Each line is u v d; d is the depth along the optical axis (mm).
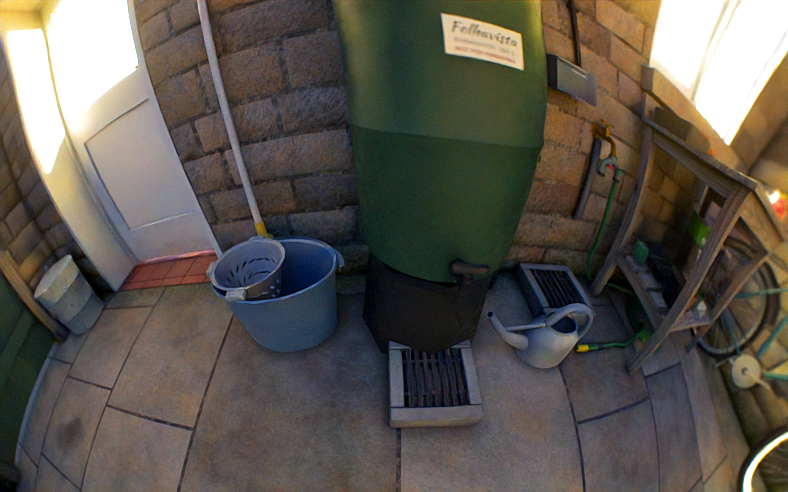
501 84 199
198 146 661
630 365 517
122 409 771
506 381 656
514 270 902
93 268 1121
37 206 751
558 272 799
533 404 593
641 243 459
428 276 494
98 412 766
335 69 479
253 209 763
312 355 821
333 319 818
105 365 918
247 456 639
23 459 579
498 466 517
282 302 639
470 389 599
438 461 563
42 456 617
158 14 263
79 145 765
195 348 907
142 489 578
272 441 660
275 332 744
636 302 673
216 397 768
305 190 771
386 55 231
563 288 746
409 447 600
